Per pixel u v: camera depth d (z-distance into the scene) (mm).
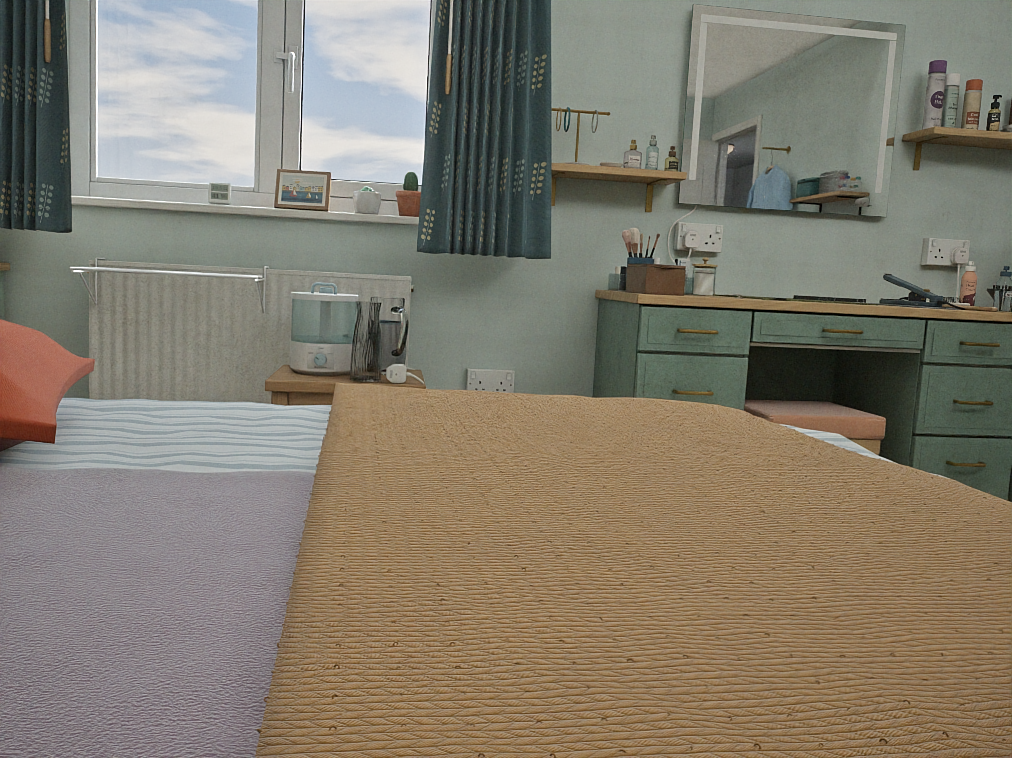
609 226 2702
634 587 426
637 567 454
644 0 2634
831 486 664
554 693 312
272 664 366
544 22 2452
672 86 2676
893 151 2795
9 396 679
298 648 338
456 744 274
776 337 2307
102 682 342
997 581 463
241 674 354
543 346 2719
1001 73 2812
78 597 423
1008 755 286
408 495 576
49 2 2285
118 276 2430
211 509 587
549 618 378
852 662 352
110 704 323
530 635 362
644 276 2260
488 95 2432
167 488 632
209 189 2536
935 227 2845
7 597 421
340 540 474
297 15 2681
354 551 457
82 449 793
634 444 827
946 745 289
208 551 502
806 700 318
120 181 2674
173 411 1004
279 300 2500
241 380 2514
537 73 2484
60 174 2339
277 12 2669
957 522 577
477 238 2443
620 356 2428
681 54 2668
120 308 2445
